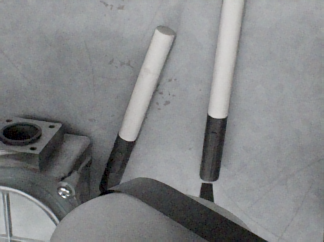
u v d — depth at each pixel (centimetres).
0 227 46.3
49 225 45.2
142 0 44.9
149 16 45.3
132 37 46.2
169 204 22.2
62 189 44.8
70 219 22.8
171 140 49.0
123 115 49.0
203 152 47.5
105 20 46.2
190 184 50.2
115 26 46.2
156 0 44.7
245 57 44.9
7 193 44.8
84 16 46.4
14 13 47.6
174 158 49.6
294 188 48.3
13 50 48.9
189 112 47.7
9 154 45.8
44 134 47.6
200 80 46.4
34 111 50.7
